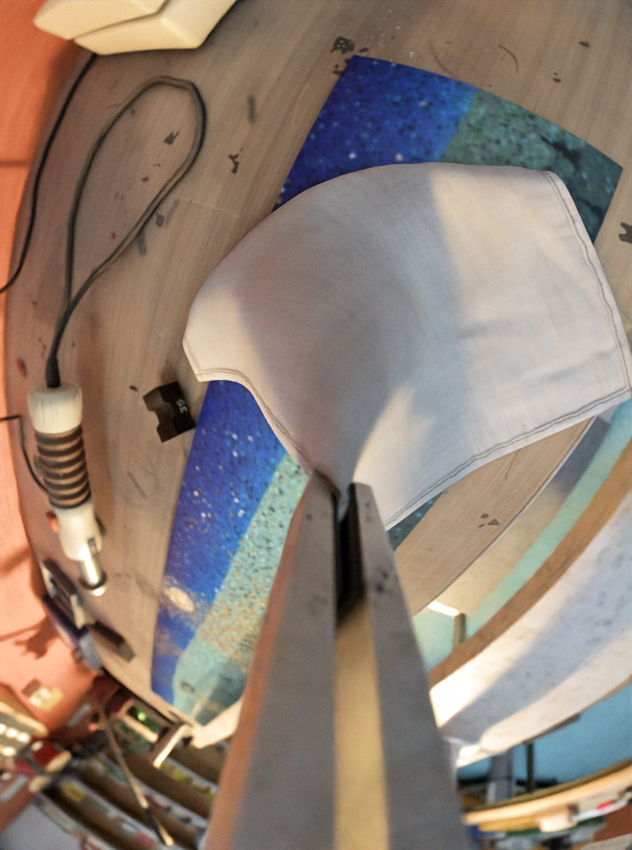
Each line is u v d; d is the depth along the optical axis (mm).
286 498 215
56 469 207
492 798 1061
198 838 1001
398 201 129
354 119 129
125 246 196
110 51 134
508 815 455
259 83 135
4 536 442
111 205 195
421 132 122
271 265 120
